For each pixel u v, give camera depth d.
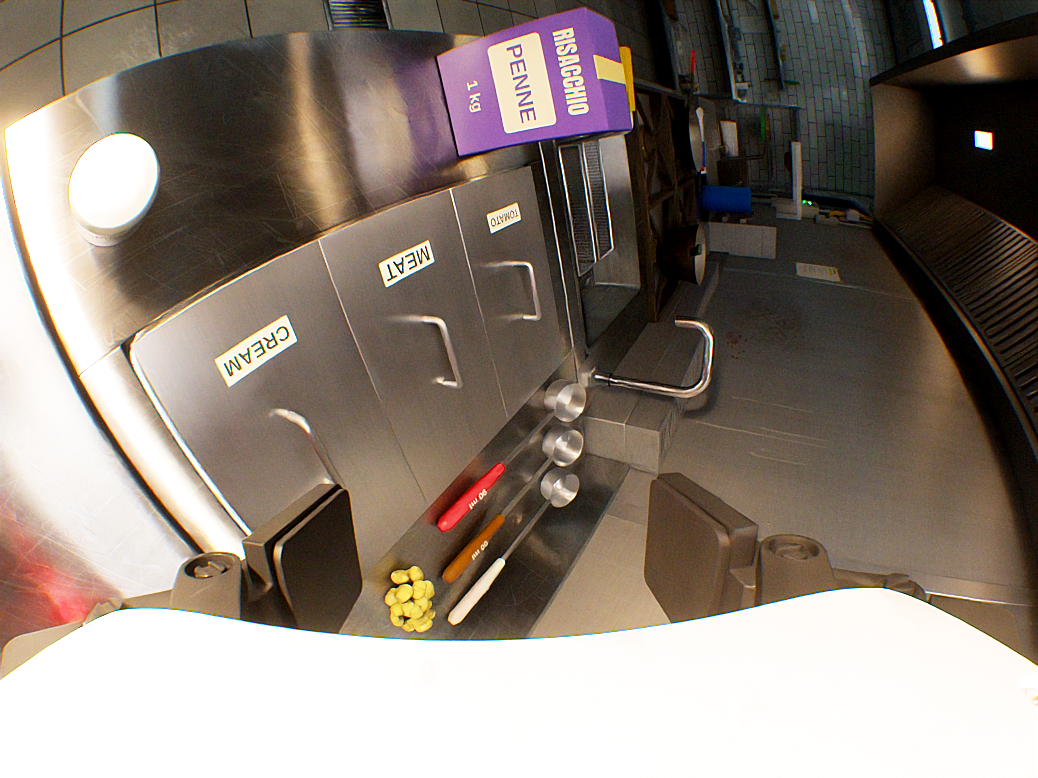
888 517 0.562
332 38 0.257
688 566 0.076
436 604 0.541
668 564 0.087
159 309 0.216
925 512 0.531
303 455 0.336
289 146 0.268
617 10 2.567
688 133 1.070
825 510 0.630
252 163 0.247
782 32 2.586
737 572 0.062
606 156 0.859
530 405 0.658
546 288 0.624
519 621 0.597
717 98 3.451
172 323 0.222
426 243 0.411
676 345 0.990
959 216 1.106
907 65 0.827
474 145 0.408
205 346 0.248
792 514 0.649
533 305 0.602
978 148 0.838
